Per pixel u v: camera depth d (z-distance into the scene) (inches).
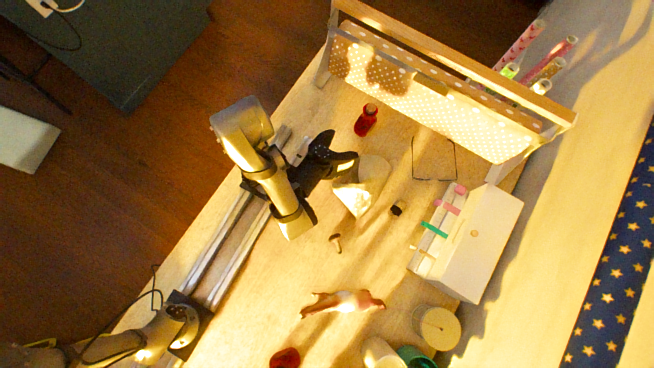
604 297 14.47
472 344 27.93
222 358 31.08
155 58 67.27
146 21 60.55
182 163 66.72
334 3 30.41
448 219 34.11
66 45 50.19
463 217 32.09
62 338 57.62
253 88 71.65
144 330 23.92
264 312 32.24
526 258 27.73
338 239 34.29
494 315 27.36
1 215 63.25
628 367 15.33
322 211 35.07
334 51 34.13
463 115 31.72
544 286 23.73
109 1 52.40
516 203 30.62
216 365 30.91
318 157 27.09
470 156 37.06
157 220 63.50
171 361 29.87
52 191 64.70
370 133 37.62
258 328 31.84
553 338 20.33
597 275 15.30
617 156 24.37
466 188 34.31
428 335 28.20
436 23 77.13
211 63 73.17
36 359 14.81
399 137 37.54
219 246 33.44
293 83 72.15
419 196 35.70
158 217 63.66
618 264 14.82
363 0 78.58
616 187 22.65
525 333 22.82
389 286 33.10
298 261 33.62
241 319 32.03
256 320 32.03
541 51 59.60
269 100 70.92
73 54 51.88
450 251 30.18
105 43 55.70
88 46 53.35
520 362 21.73
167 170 66.27
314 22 76.62
